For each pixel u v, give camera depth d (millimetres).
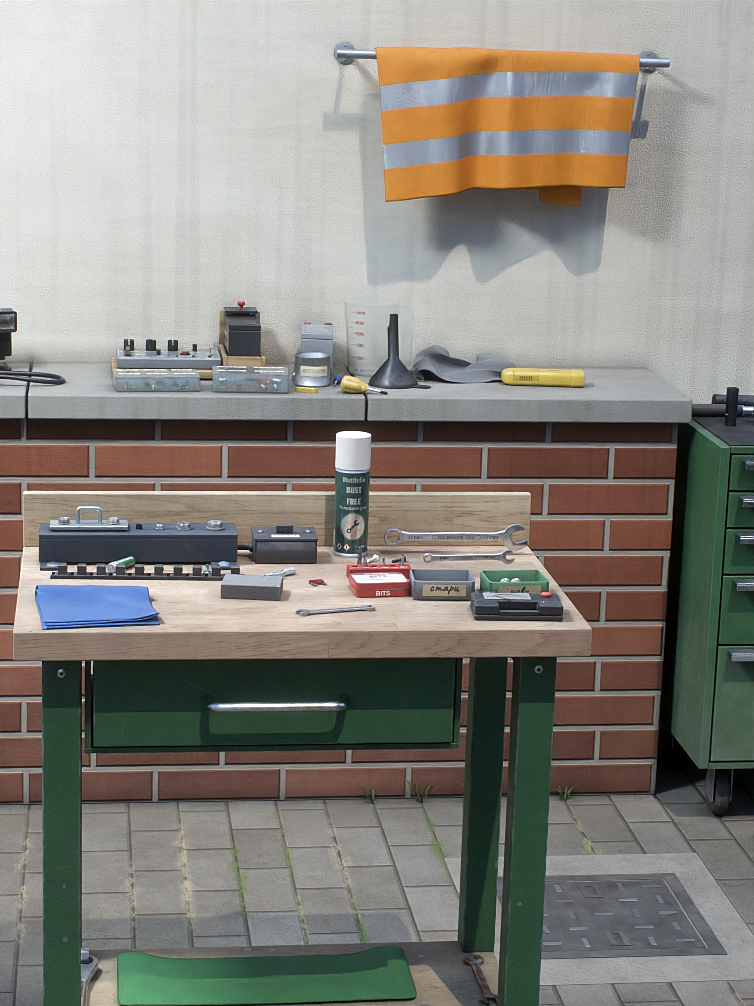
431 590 2960
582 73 4473
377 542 3246
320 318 4620
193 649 2799
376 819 4400
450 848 4262
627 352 4721
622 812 4481
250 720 2883
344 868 4148
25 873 4077
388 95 4429
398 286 4625
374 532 3242
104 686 2847
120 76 4454
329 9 4476
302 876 4105
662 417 4368
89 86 4450
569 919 3947
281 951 3338
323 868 4145
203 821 4360
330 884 4072
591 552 4446
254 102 4499
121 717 2859
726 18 4583
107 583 3000
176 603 2913
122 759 4421
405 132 4447
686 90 4607
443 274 4631
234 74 4481
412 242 4607
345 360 4647
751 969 3768
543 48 4549
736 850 4299
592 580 4460
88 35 4427
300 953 3333
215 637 2799
